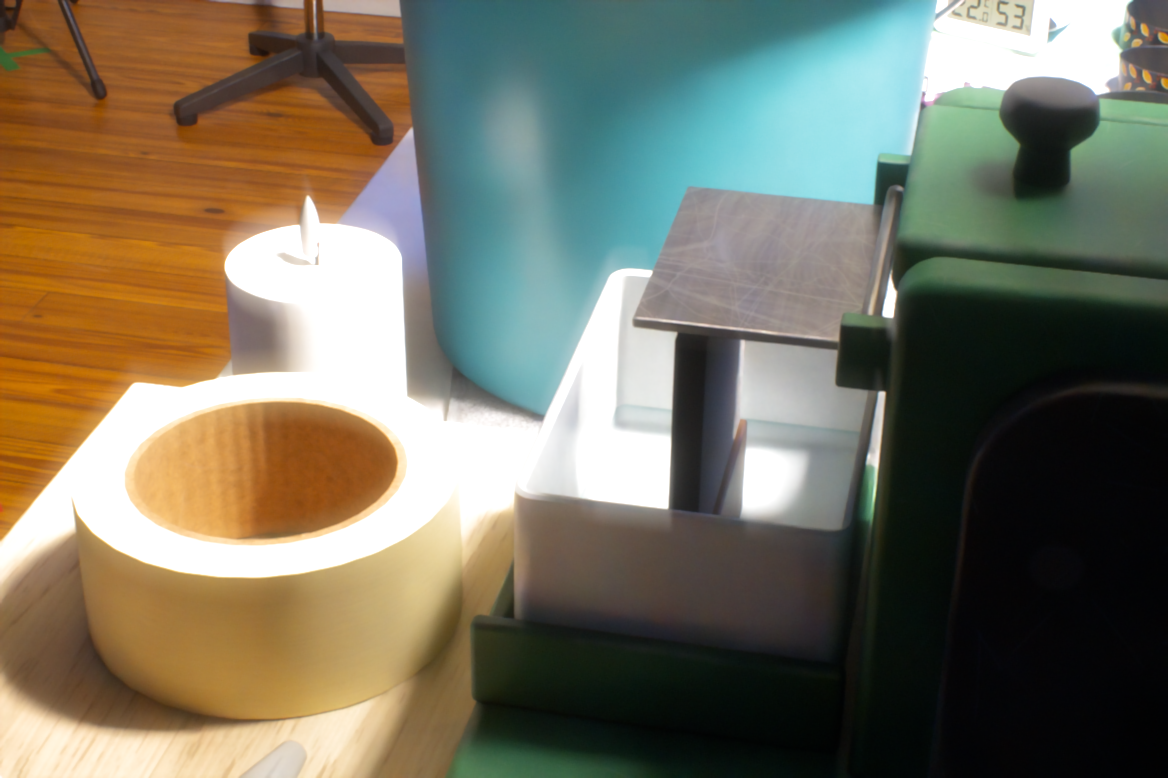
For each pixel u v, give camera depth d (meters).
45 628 0.607
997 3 1.371
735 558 0.510
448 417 0.945
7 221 2.916
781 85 0.842
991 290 0.444
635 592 0.522
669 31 0.821
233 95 3.249
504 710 0.539
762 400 0.636
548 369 0.925
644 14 0.818
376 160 3.116
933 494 0.470
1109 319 0.439
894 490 0.471
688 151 0.851
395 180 1.187
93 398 2.481
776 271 0.512
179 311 2.680
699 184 0.859
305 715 0.573
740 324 0.487
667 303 0.497
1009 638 0.470
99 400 2.477
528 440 0.704
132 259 2.813
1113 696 0.471
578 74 0.839
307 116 3.266
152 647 0.568
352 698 0.576
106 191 3.008
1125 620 0.461
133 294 2.721
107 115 3.263
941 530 0.474
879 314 0.484
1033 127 0.476
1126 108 0.534
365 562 0.558
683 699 0.525
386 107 3.302
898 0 0.858
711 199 0.550
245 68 3.448
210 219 2.927
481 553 0.644
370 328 0.851
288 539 0.563
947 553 0.476
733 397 0.565
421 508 0.578
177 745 0.562
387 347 0.864
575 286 0.895
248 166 3.092
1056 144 0.477
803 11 0.827
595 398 0.607
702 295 0.500
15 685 0.583
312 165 3.097
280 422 0.633
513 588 0.559
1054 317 0.442
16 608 0.616
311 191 3.014
